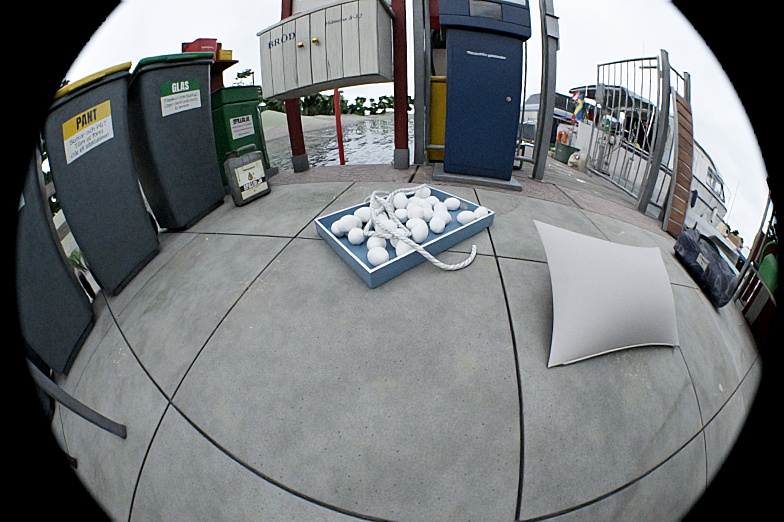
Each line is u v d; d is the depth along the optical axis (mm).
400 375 299
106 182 255
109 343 228
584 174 1771
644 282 243
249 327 359
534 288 429
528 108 5618
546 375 272
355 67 672
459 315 385
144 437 118
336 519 131
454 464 192
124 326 294
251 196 915
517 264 497
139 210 462
